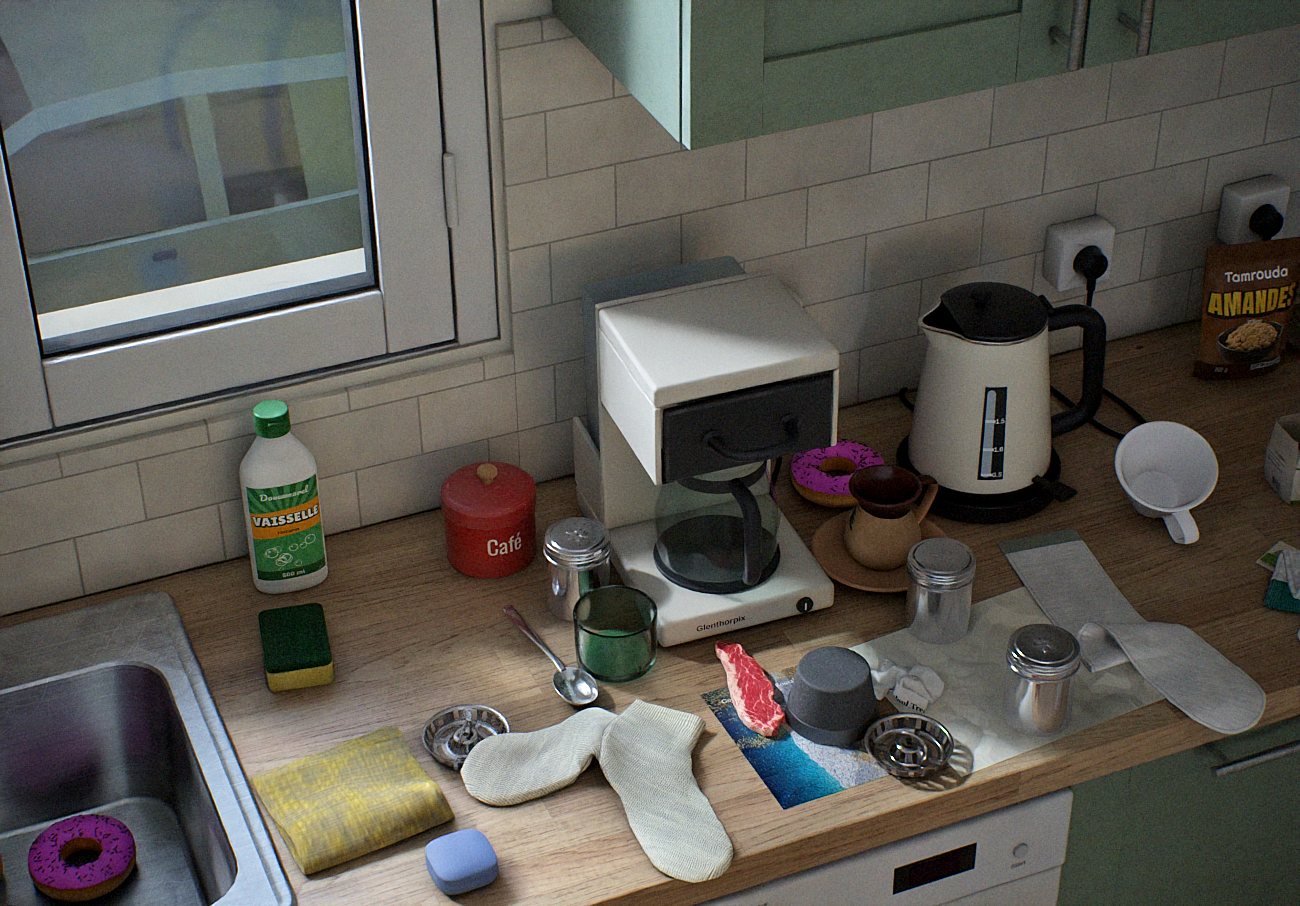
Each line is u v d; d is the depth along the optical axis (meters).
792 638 2.305
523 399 2.468
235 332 2.304
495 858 2.017
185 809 2.279
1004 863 2.234
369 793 2.094
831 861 2.145
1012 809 2.202
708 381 2.138
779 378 2.165
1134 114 2.600
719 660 2.278
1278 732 2.332
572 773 2.127
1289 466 2.467
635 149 2.359
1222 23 2.160
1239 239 2.713
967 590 2.268
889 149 2.489
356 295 2.344
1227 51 2.606
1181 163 2.667
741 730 2.190
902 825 2.112
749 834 2.072
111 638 2.315
